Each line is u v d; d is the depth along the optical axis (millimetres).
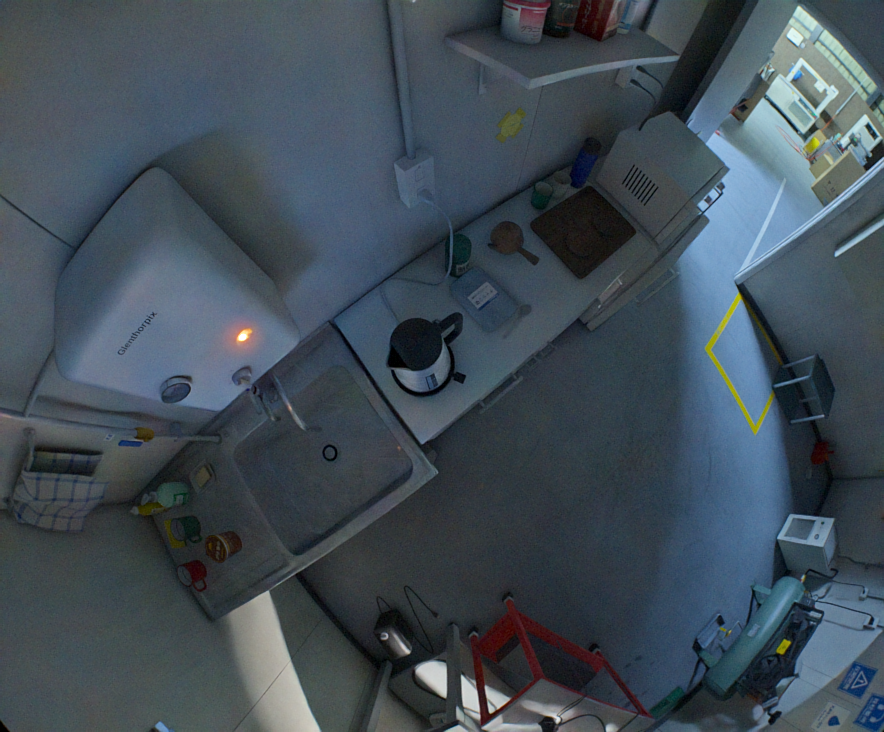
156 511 756
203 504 847
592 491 1598
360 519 849
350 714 838
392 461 1084
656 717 1031
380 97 430
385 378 898
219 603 755
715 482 1570
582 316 1758
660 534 1512
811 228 1051
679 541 1491
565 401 1723
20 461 246
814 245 1090
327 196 552
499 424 1697
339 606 1439
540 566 1502
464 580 1490
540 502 1592
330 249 689
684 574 1427
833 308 1116
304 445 1095
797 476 1517
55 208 164
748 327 1834
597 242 1000
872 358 852
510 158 835
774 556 1366
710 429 1659
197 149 295
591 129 944
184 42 162
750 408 1681
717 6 449
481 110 595
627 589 1435
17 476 240
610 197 1061
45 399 283
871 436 926
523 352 914
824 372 1297
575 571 1485
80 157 158
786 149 2654
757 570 1358
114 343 239
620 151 873
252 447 989
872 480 886
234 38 203
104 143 176
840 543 911
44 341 241
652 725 1052
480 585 1481
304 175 474
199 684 463
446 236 1002
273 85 298
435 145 618
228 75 241
